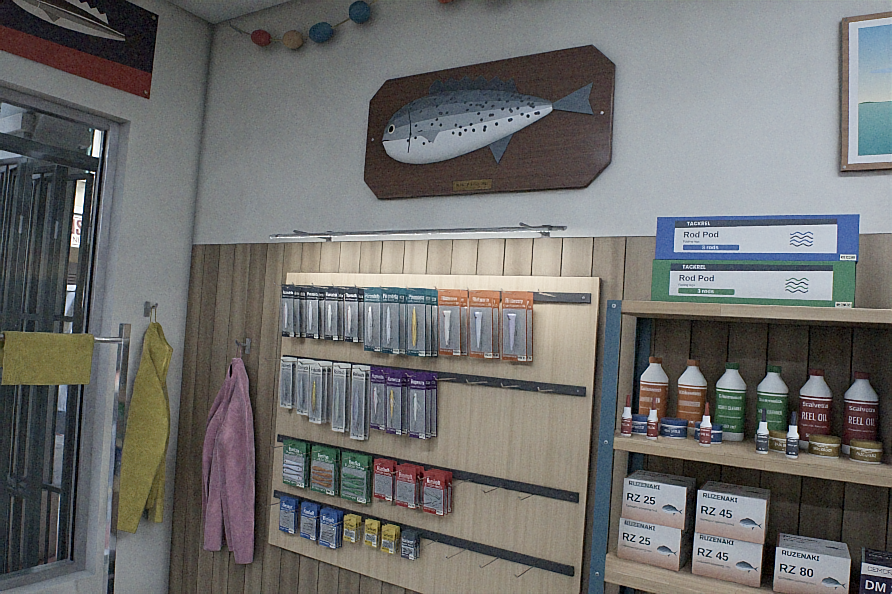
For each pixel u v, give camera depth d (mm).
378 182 2284
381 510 2177
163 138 2679
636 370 1778
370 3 2324
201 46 2817
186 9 2734
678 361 1735
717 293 1445
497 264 2039
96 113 2471
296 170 2524
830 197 1570
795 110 1624
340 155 2411
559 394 1881
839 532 1508
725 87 1718
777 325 1614
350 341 2240
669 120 1791
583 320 1859
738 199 1684
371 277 2267
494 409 1986
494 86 2062
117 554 2554
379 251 2284
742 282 1421
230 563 2568
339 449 2278
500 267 2033
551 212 1957
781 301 1380
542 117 1970
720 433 1494
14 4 2139
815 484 1543
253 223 2629
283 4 2635
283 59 2609
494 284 2016
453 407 2061
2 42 2116
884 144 1502
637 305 1503
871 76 1524
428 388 2042
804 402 1481
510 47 2069
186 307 2810
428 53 2235
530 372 1933
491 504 1968
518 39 2056
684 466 1707
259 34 2586
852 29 1551
